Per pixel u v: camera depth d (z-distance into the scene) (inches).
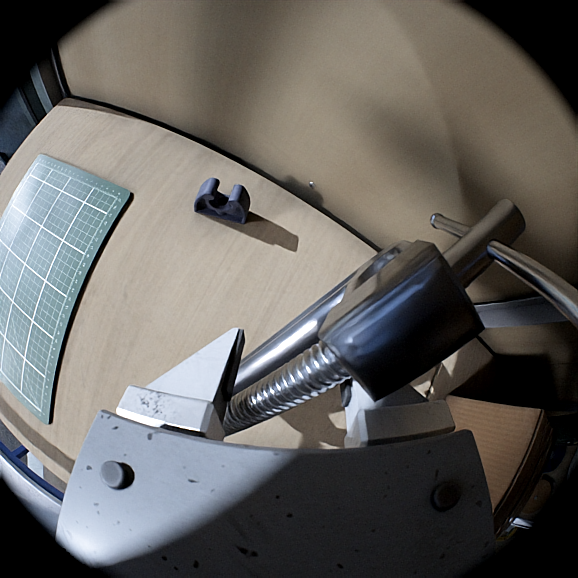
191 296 9.08
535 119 2.40
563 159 2.45
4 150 16.21
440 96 4.04
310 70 5.16
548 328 8.52
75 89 7.04
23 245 6.39
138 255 8.58
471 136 4.53
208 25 3.95
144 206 8.83
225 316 9.39
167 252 8.97
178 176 9.43
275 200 10.66
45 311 6.71
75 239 7.55
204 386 2.64
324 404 10.13
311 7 2.92
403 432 1.99
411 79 4.06
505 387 15.93
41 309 6.64
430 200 7.78
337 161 8.47
